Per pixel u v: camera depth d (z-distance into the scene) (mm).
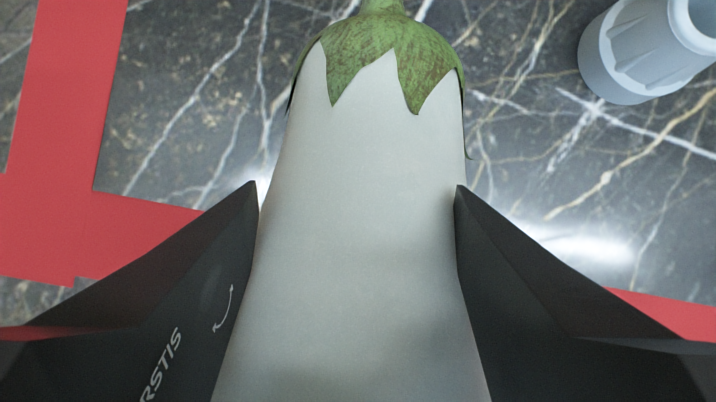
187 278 87
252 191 121
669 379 53
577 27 212
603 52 192
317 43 142
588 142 211
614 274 211
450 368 109
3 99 208
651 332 74
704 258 211
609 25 191
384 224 117
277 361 105
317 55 138
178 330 86
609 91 202
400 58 131
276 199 130
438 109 134
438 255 119
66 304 78
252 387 105
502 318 96
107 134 209
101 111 208
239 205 111
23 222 207
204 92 209
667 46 166
